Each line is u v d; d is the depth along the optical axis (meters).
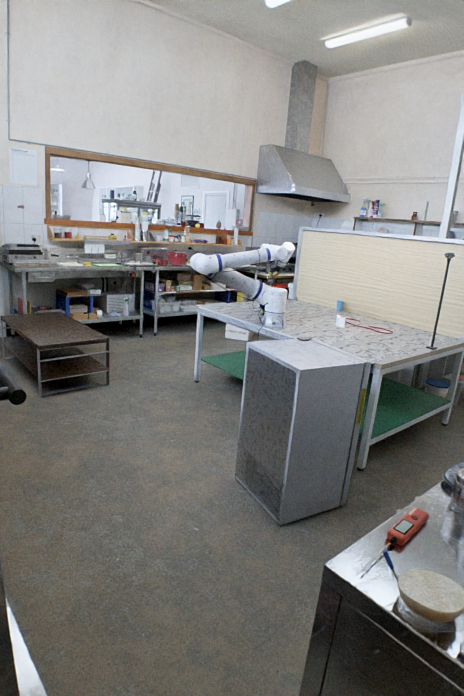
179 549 1.989
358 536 2.166
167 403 3.598
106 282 5.528
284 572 1.899
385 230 6.721
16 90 4.485
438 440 3.298
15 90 4.479
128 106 5.308
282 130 6.996
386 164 6.757
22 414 3.179
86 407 3.393
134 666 1.421
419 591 0.675
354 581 0.741
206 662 1.458
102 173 14.472
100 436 2.964
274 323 3.275
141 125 5.480
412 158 6.422
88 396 3.603
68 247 5.292
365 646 0.724
